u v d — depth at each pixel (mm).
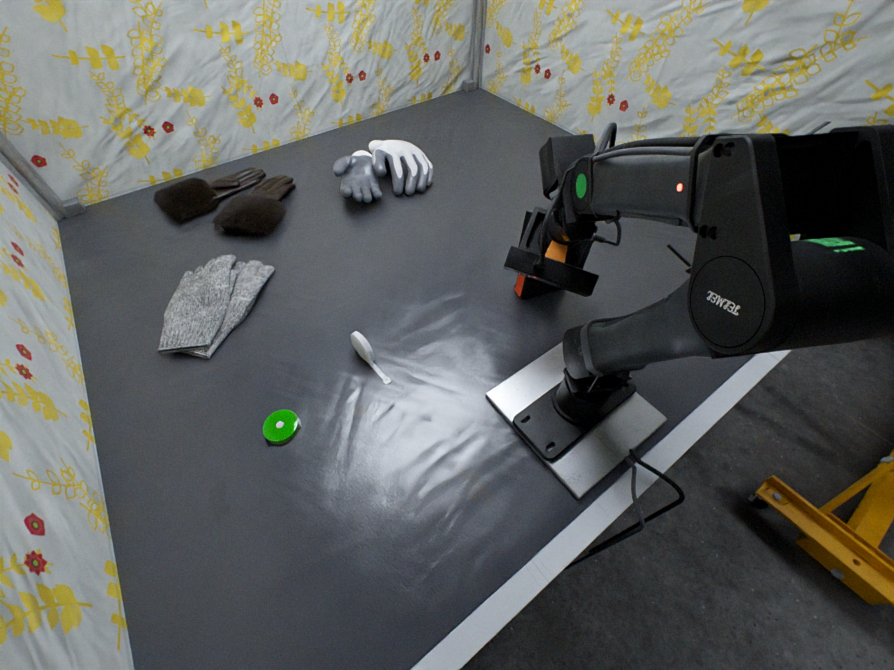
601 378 512
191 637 417
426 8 1069
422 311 698
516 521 484
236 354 645
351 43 1017
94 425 570
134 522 488
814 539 1043
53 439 474
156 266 780
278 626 422
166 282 752
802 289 197
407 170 918
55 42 727
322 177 975
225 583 447
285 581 448
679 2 764
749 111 754
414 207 892
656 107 887
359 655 407
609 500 500
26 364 503
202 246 816
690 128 851
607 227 839
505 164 1003
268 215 829
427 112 1195
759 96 732
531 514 488
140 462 535
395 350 646
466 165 1002
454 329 672
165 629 422
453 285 737
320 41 973
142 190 949
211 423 570
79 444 517
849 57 620
